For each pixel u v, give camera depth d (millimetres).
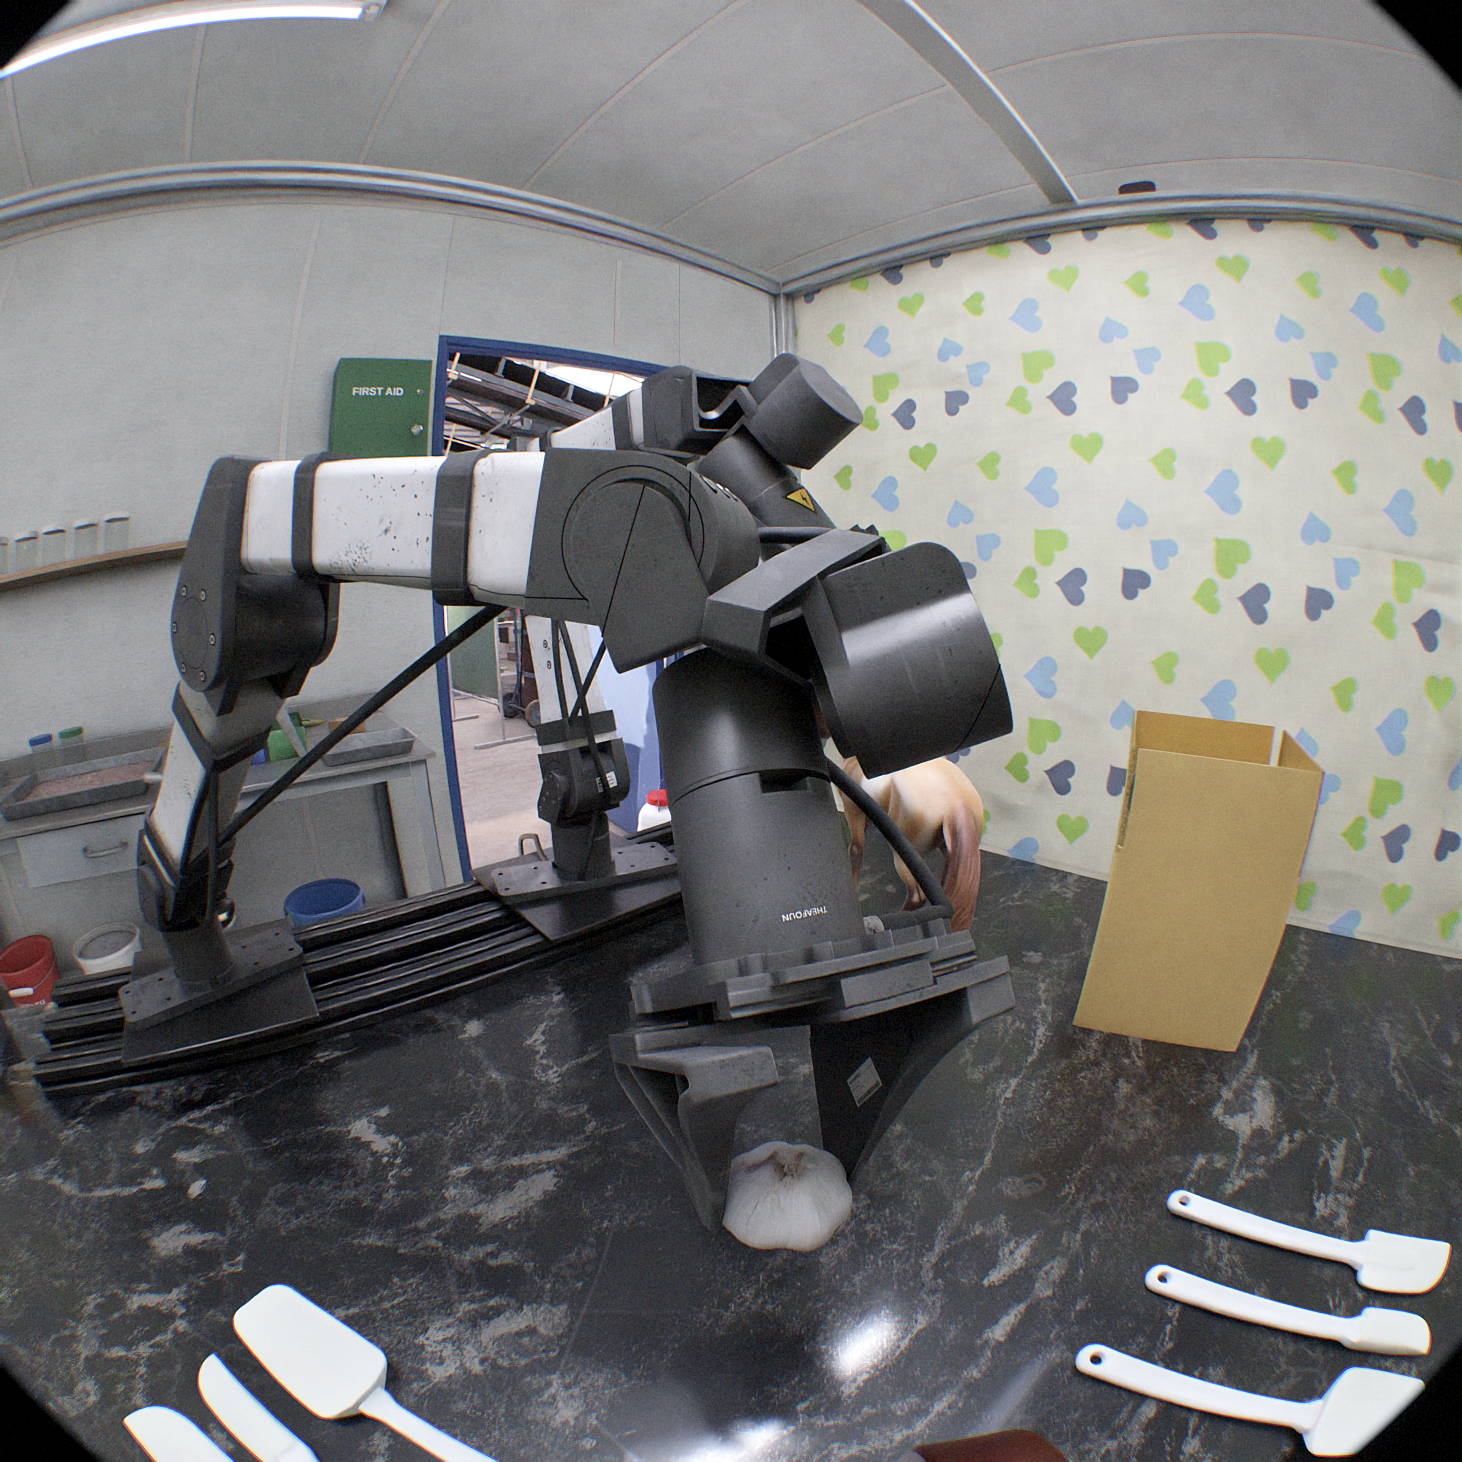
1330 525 410
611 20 776
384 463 226
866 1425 141
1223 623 531
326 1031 414
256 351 1301
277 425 1417
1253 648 508
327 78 706
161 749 1178
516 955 541
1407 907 361
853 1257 253
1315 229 292
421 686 1889
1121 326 533
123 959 964
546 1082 405
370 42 636
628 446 476
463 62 831
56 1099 215
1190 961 365
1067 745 698
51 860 717
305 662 315
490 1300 213
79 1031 283
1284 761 394
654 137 1331
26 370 736
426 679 1897
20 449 810
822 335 845
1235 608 517
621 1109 383
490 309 1776
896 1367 175
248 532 239
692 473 187
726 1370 182
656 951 597
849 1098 205
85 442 983
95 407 975
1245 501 483
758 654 177
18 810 693
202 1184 224
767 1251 262
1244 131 675
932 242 649
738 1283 240
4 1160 121
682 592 188
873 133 1276
